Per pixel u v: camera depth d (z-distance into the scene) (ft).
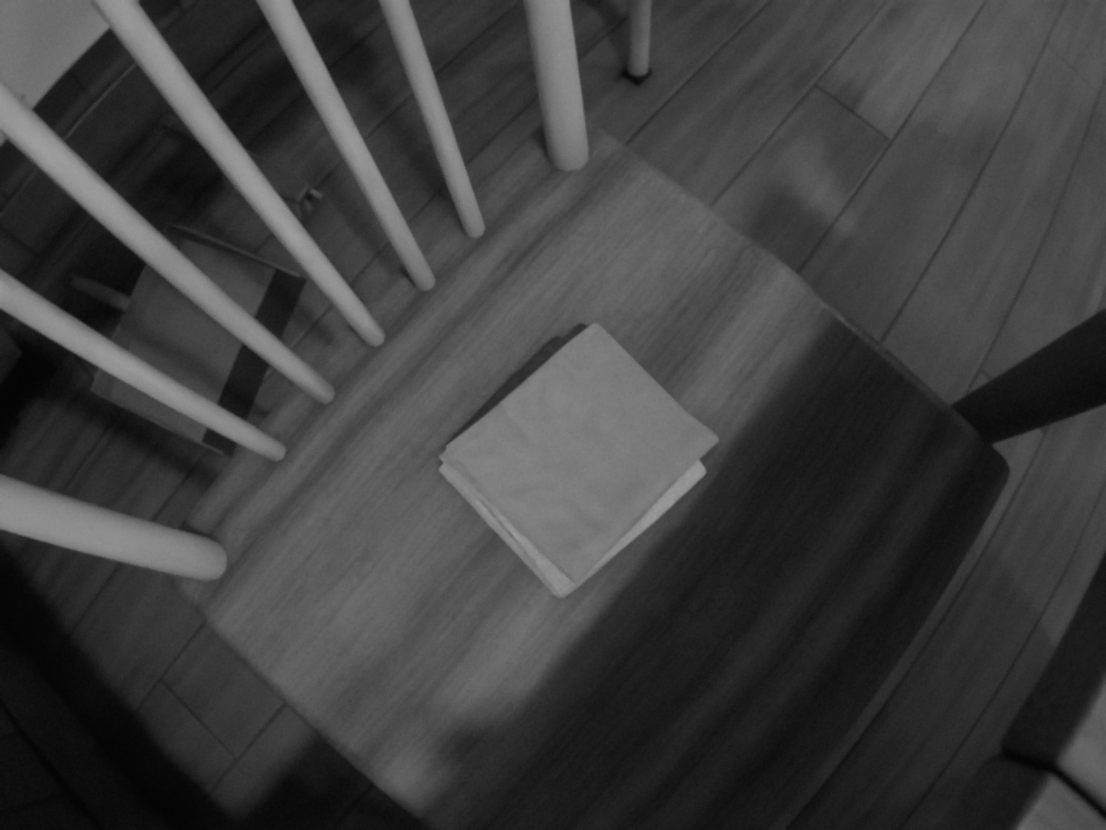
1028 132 3.290
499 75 3.317
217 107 3.313
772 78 3.320
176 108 0.816
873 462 1.394
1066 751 0.375
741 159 3.209
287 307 3.052
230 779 2.604
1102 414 2.930
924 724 2.637
